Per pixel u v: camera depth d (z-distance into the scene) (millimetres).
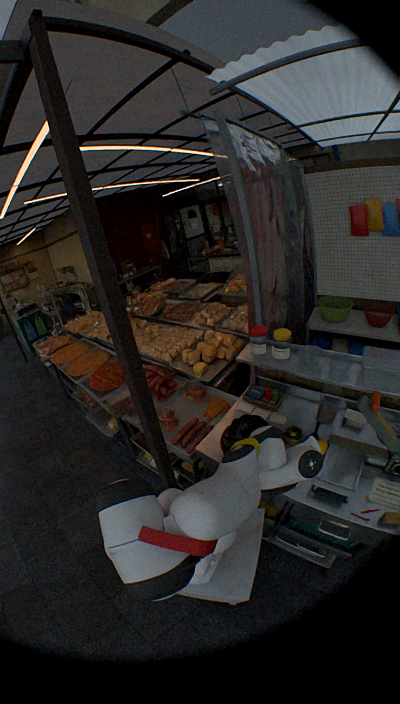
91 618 582
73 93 985
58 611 619
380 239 1016
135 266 6482
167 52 687
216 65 902
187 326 2482
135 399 737
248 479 306
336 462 536
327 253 1418
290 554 678
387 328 1006
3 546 1096
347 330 1211
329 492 483
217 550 344
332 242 1351
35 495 1614
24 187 2303
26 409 2959
